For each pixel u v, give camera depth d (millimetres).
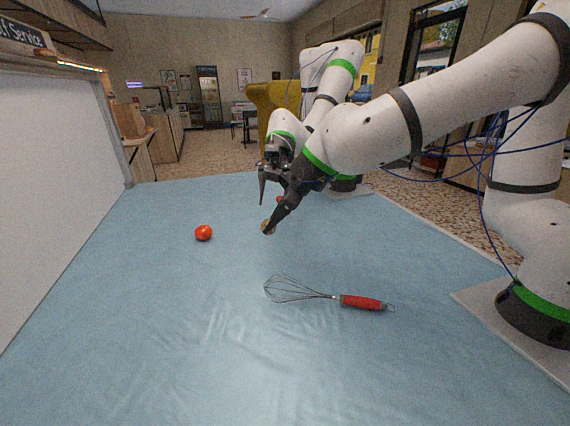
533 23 294
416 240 853
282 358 488
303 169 523
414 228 925
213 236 902
